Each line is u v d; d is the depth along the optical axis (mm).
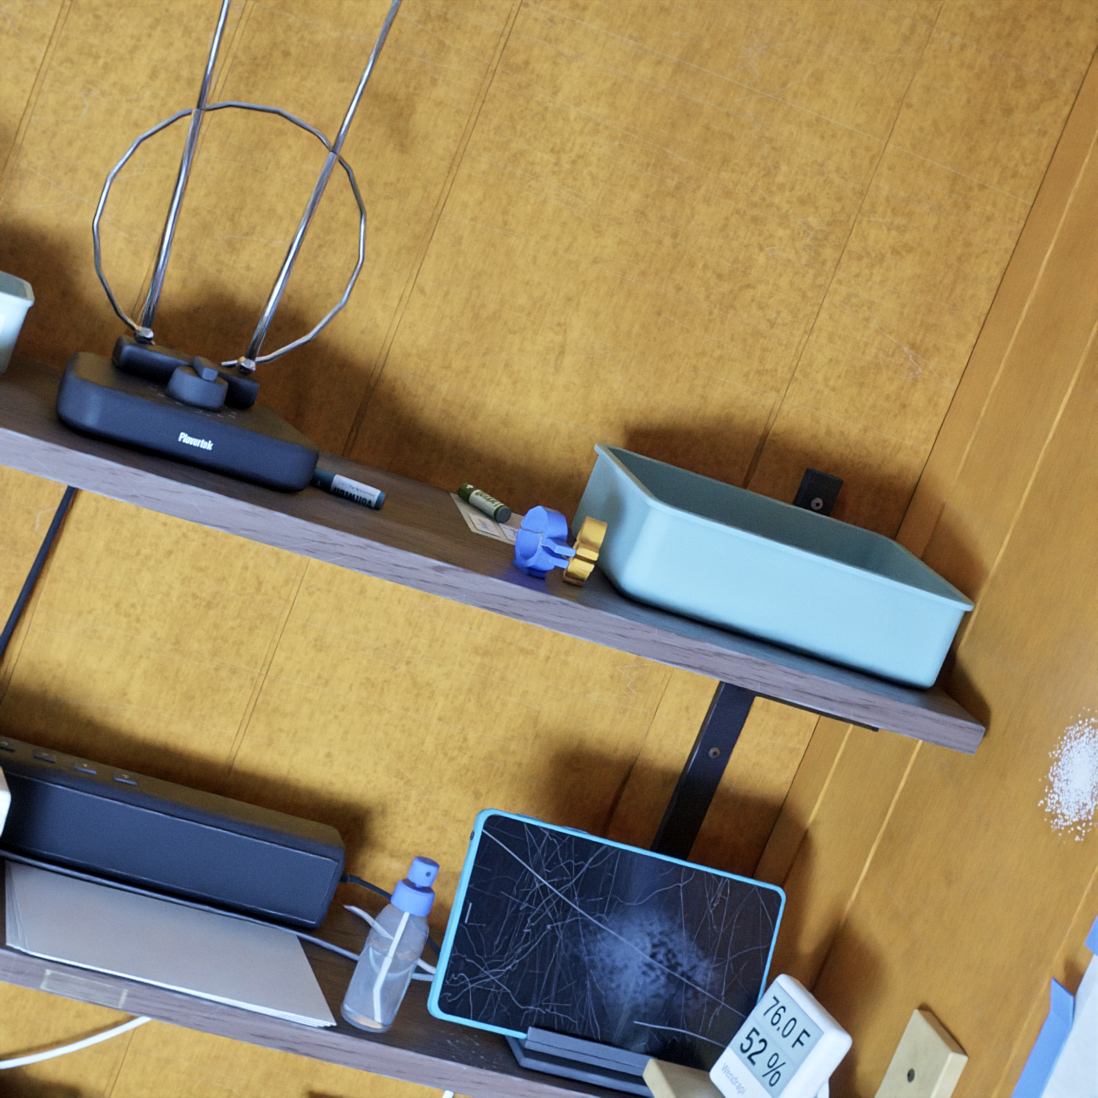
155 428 1429
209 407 1455
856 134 1690
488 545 1535
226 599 1684
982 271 1735
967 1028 1489
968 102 1701
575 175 1658
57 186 1590
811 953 1700
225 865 1617
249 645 1696
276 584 1688
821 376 1730
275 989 1532
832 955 1671
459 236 1652
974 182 1716
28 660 1667
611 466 1602
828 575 1542
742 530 1521
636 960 1600
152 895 1606
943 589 1605
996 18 1689
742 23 1654
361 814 1744
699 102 1662
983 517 1662
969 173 1714
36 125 1577
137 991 1474
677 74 1654
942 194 1714
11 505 1637
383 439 1678
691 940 1614
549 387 1692
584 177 1659
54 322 1612
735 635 1540
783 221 1696
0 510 1636
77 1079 1752
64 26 1564
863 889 1660
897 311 1729
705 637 1503
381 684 1722
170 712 1696
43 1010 1733
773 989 1539
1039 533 1588
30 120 1575
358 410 1669
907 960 1578
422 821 1755
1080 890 1423
